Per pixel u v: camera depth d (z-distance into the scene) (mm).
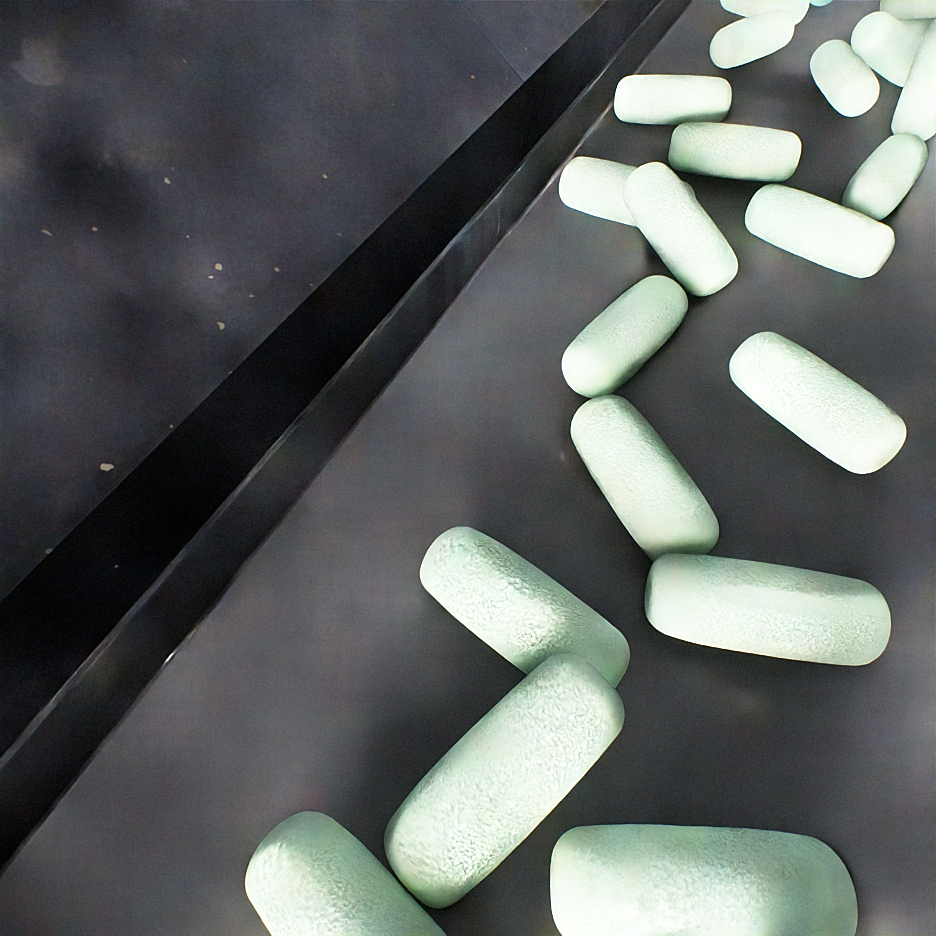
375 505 341
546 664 240
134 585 282
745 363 367
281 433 343
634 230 490
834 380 342
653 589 280
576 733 225
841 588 272
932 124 547
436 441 367
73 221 275
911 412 378
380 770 264
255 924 233
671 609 273
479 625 276
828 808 254
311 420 334
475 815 218
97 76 298
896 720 274
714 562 280
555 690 230
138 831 251
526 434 370
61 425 252
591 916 208
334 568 319
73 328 264
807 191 521
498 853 221
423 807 223
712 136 509
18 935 231
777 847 218
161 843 248
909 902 236
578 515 337
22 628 238
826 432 338
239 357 298
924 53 522
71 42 296
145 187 296
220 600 309
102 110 295
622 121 593
